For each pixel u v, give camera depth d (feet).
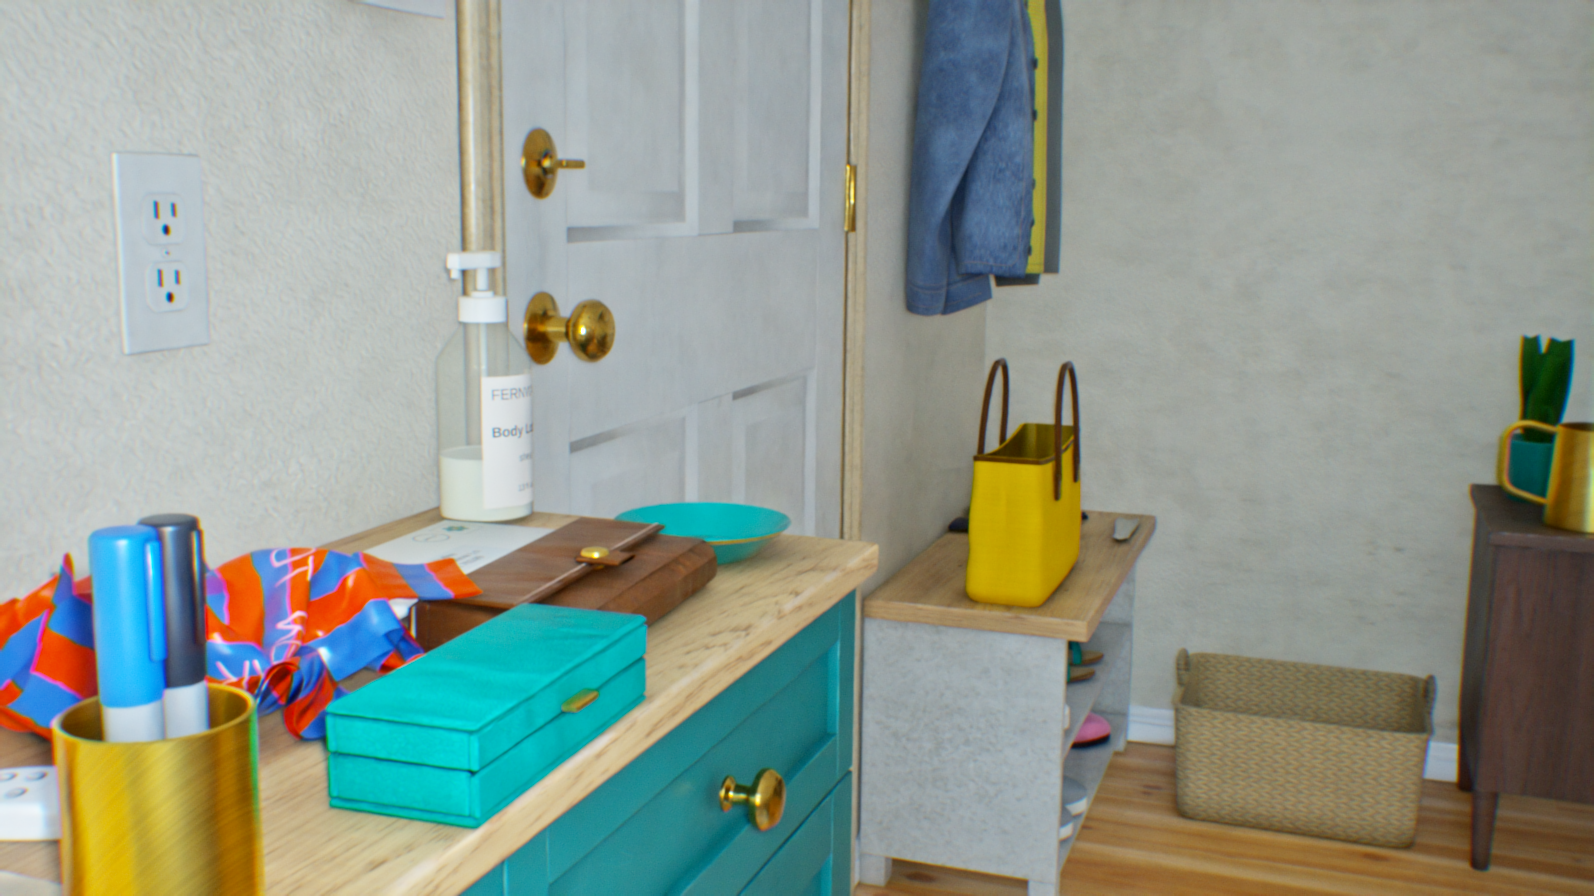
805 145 6.400
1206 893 7.695
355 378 3.593
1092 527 9.121
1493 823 7.952
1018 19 7.639
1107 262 9.423
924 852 7.606
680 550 3.011
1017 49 7.604
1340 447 9.131
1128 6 9.157
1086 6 9.237
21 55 2.647
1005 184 7.597
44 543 2.764
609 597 2.683
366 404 3.640
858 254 7.044
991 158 7.593
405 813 1.961
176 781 1.450
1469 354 8.820
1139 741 9.778
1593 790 7.668
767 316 6.098
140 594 1.452
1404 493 9.050
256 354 3.263
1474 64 8.588
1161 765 9.406
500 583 2.687
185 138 3.026
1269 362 9.193
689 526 3.539
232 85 3.140
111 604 1.445
